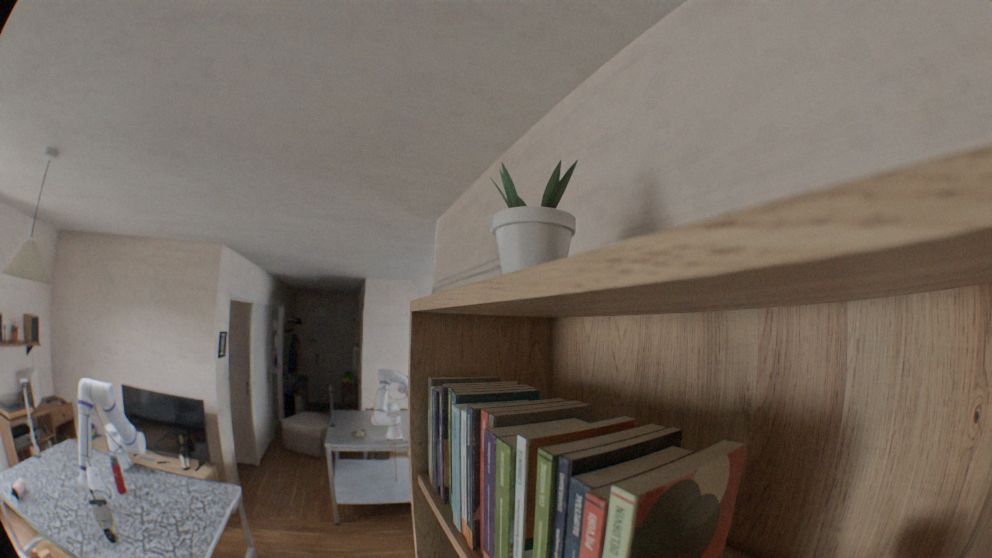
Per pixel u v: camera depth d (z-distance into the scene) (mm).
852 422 211
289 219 1780
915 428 144
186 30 371
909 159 177
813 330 271
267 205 1517
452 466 418
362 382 4253
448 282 1457
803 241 79
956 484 76
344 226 1962
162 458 1675
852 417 213
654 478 179
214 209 1499
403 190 1418
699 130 443
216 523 1114
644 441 251
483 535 313
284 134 886
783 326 305
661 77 507
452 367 624
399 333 4560
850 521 174
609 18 515
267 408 4046
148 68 411
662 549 166
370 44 578
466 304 335
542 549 221
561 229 457
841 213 67
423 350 604
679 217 478
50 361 1101
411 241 2352
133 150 719
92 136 516
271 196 1398
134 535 610
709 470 189
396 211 1699
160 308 2021
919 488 116
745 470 311
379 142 1002
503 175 480
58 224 1171
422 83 729
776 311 314
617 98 612
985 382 79
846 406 222
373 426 3230
